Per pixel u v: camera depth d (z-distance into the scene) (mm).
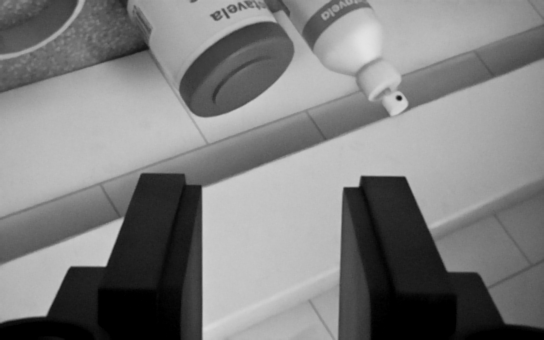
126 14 893
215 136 926
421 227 115
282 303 829
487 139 954
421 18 1076
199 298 133
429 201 899
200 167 905
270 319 849
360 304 111
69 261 774
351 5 878
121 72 933
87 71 923
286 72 988
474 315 114
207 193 839
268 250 828
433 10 1087
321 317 864
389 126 929
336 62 882
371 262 109
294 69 992
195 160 907
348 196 130
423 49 1054
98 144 887
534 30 1114
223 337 818
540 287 944
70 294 119
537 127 980
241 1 795
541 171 953
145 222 116
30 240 824
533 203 992
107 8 871
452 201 906
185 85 796
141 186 129
